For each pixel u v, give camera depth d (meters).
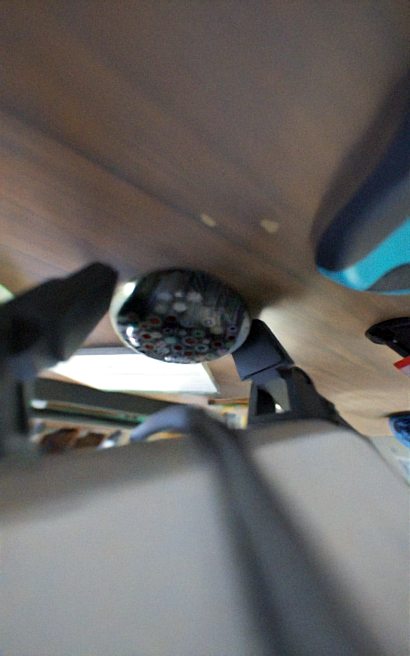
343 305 0.083
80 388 0.304
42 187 0.053
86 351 0.146
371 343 0.108
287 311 0.090
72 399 0.289
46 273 0.083
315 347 0.118
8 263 0.079
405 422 0.237
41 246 0.071
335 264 0.050
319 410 0.050
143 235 0.063
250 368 0.076
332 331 0.101
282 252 0.064
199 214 0.056
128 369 0.159
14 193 0.055
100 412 1.558
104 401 0.311
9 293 0.096
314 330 0.102
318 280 0.073
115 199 0.054
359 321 0.092
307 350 0.122
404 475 3.759
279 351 0.068
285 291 0.079
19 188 0.054
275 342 0.072
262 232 0.059
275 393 0.068
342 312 0.087
